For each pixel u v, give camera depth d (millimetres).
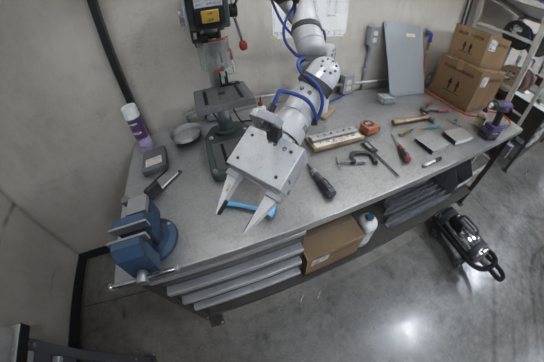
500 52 912
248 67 969
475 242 1165
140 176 745
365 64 1179
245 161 384
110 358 657
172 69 830
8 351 259
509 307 1038
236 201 658
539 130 1689
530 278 1144
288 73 1071
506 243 1395
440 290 1217
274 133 367
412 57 1162
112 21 585
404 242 1496
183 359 981
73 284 1123
